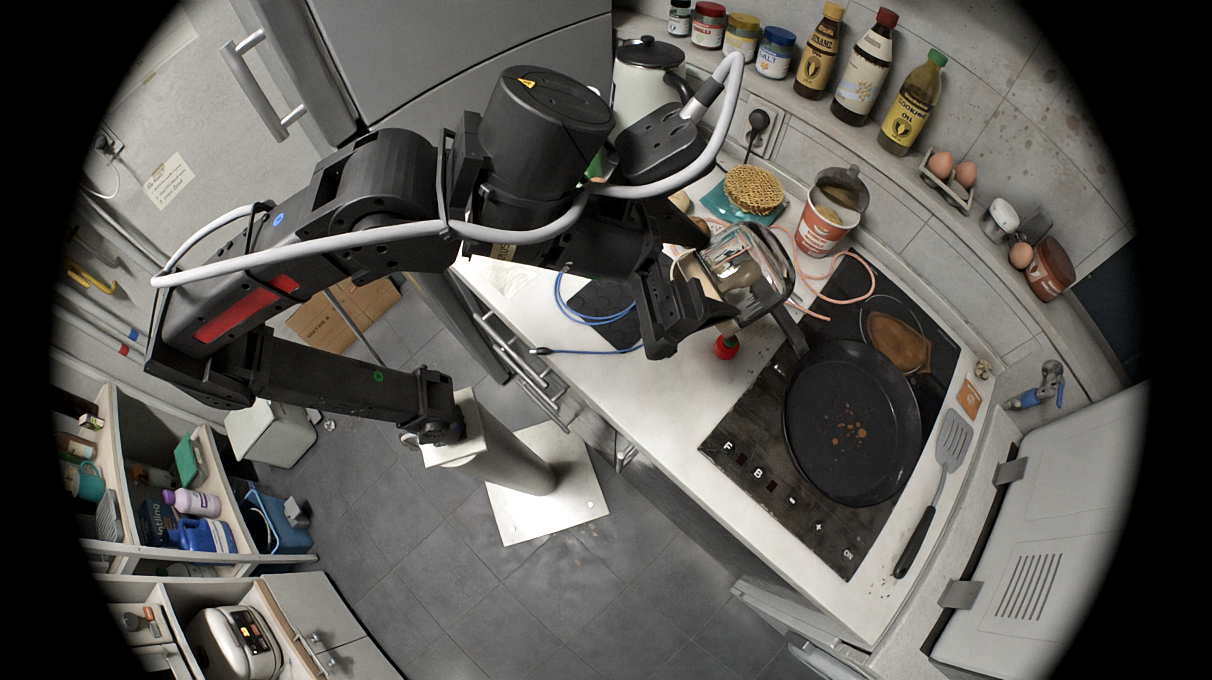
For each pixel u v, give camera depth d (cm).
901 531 44.3
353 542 123.9
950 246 48.6
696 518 76.0
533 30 53.9
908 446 46.1
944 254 50.6
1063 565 21.7
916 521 44.6
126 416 73.9
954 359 53.8
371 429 141.5
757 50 60.3
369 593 116.4
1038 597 22.7
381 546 123.8
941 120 42.8
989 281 45.3
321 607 97.6
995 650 23.6
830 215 57.9
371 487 132.8
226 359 24.1
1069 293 37.6
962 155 43.7
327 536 124.3
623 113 61.9
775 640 107.7
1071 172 26.8
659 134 19.2
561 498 129.9
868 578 42.3
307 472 134.3
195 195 68.3
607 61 71.3
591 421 84.2
